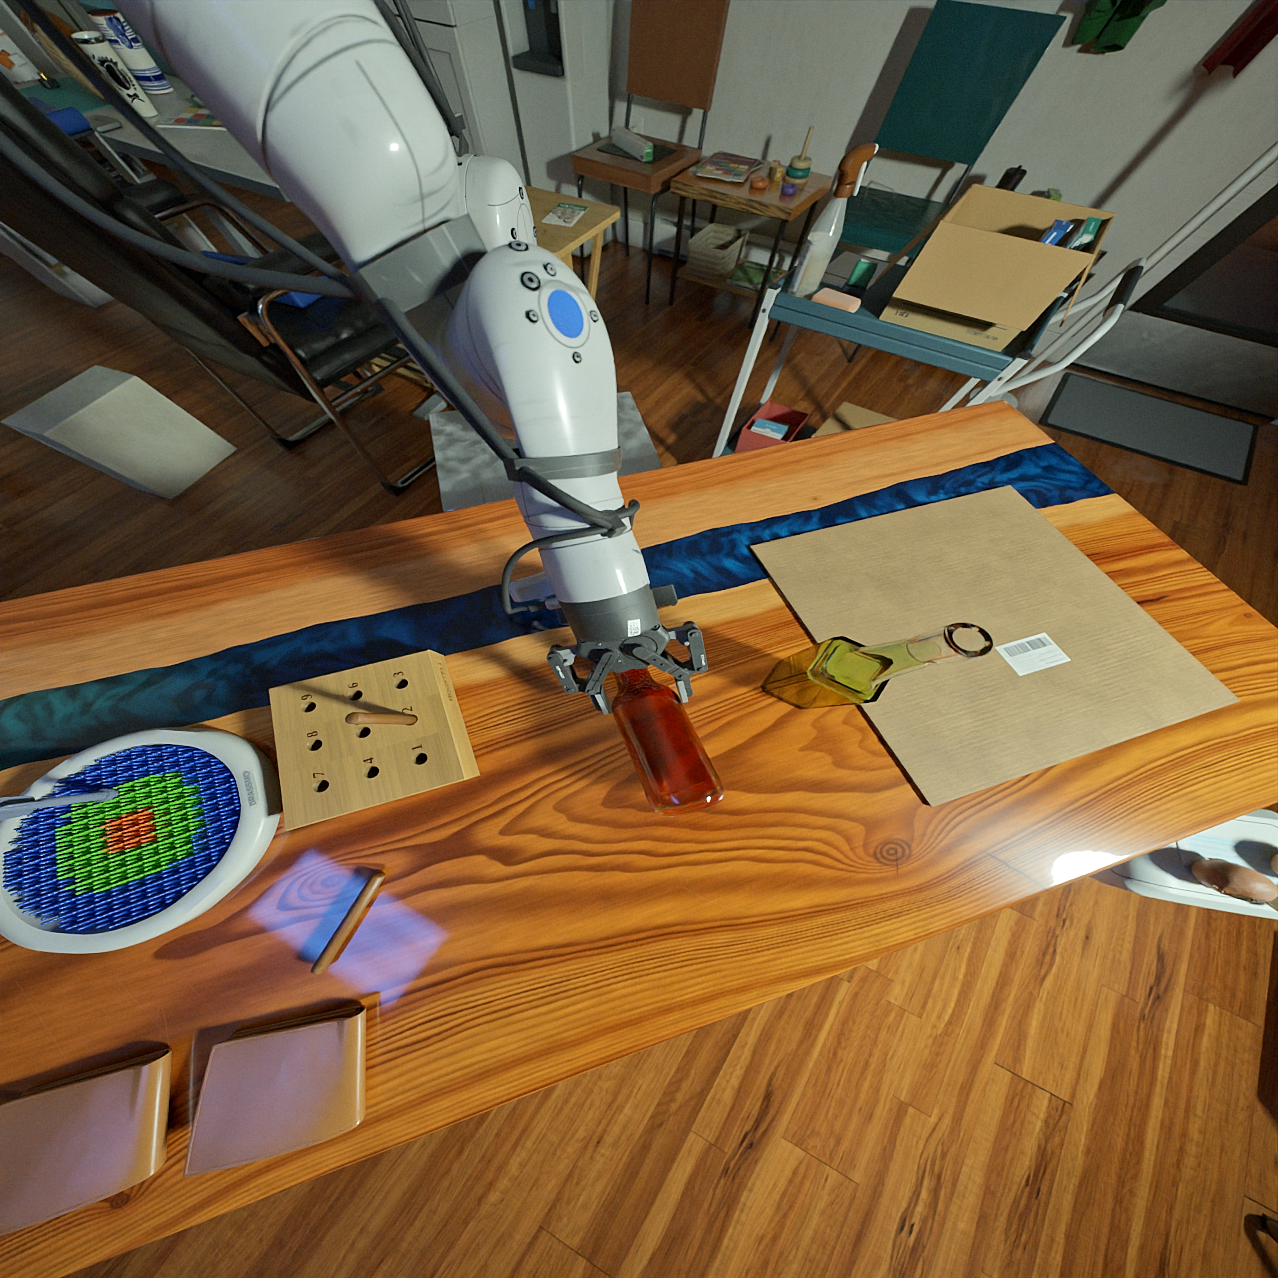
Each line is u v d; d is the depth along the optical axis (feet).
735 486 1.662
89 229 2.181
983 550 1.541
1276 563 4.529
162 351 5.597
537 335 0.489
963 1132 2.656
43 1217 0.789
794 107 4.799
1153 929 3.126
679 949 1.039
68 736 1.219
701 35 4.374
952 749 1.241
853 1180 2.560
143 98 3.044
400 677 1.200
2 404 5.132
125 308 5.963
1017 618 1.427
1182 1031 2.884
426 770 1.098
